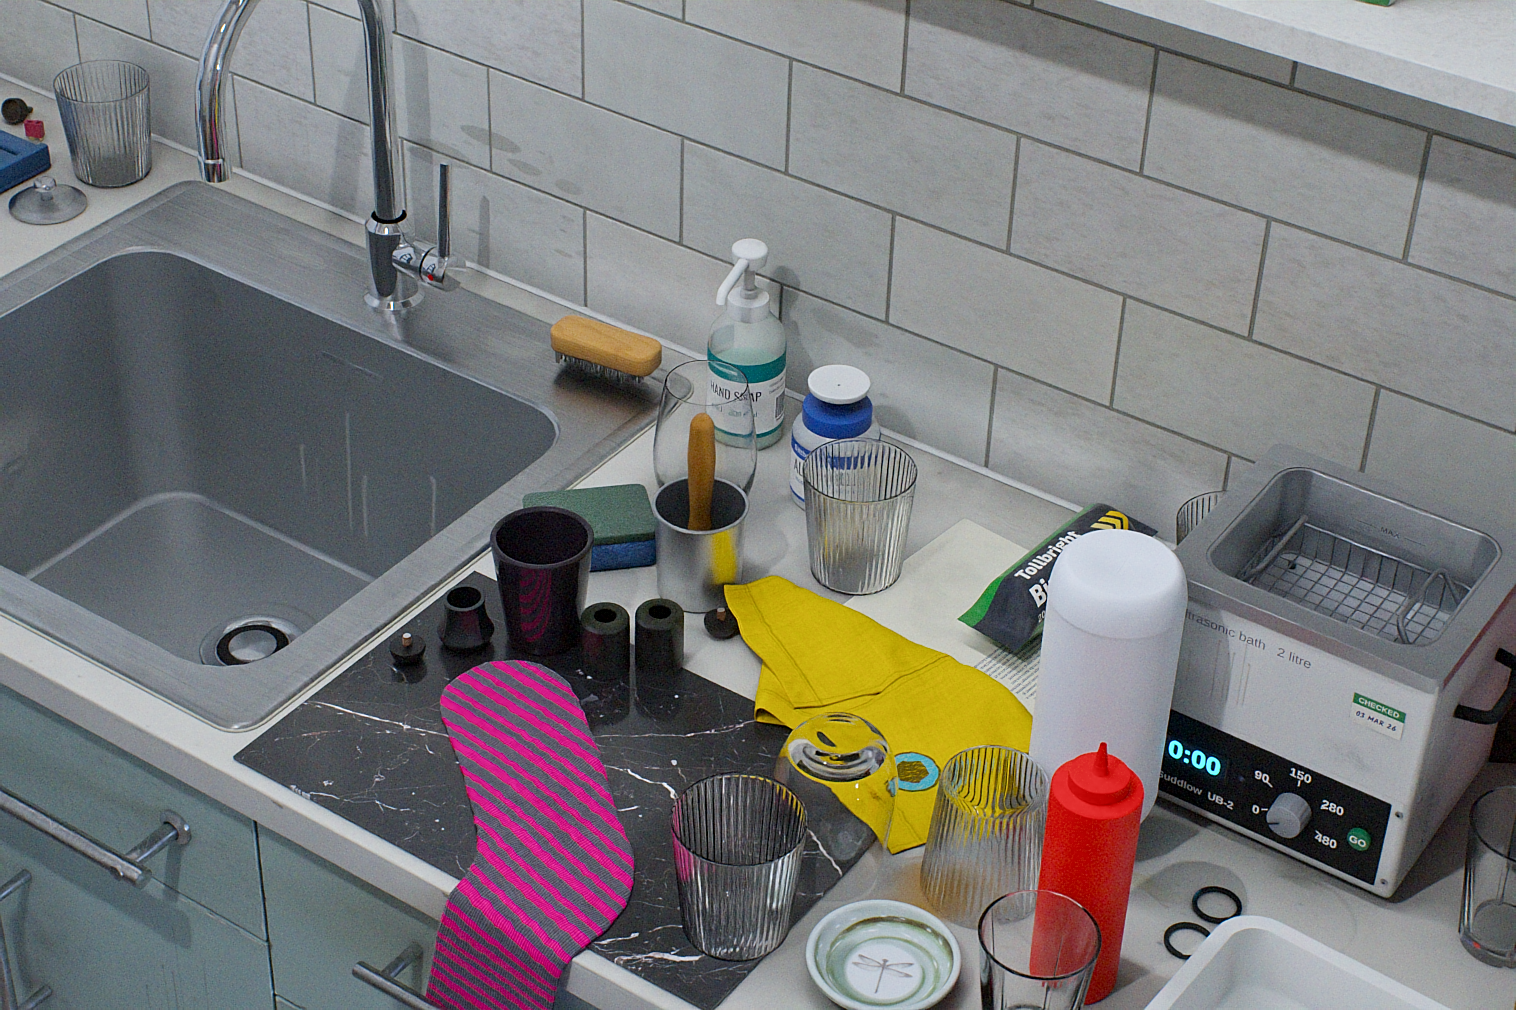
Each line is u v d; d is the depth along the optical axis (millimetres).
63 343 2301
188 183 2418
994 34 1888
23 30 2530
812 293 2108
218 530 2412
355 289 2281
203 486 2443
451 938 1701
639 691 1855
